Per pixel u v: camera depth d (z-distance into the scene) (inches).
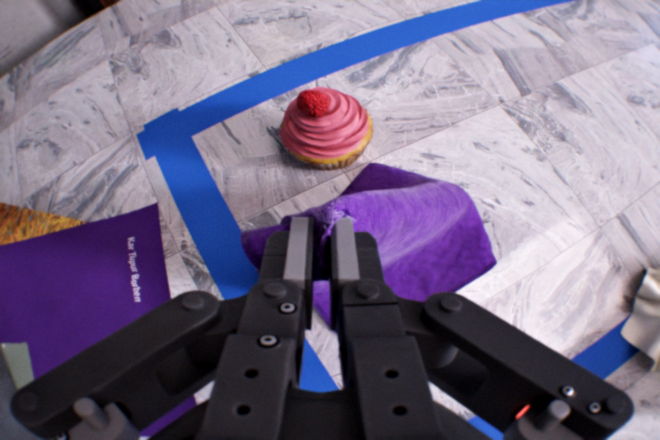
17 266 12.14
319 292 10.46
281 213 11.88
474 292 10.65
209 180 12.44
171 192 12.44
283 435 2.36
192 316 3.38
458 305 3.49
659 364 8.80
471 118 12.34
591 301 10.15
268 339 2.91
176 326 3.25
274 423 2.23
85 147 13.51
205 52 14.35
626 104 12.09
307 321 4.37
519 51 13.15
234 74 13.77
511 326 3.28
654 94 12.15
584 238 10.77
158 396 3.12
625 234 10.64
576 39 13.25
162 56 14.59
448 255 10.86
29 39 22.79
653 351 8.38
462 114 12.42
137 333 3.12
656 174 11.12
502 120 12.24
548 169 11.57
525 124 12.13
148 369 2.94
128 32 15.54
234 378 2.56
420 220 7.56
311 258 4.33
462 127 12.27
